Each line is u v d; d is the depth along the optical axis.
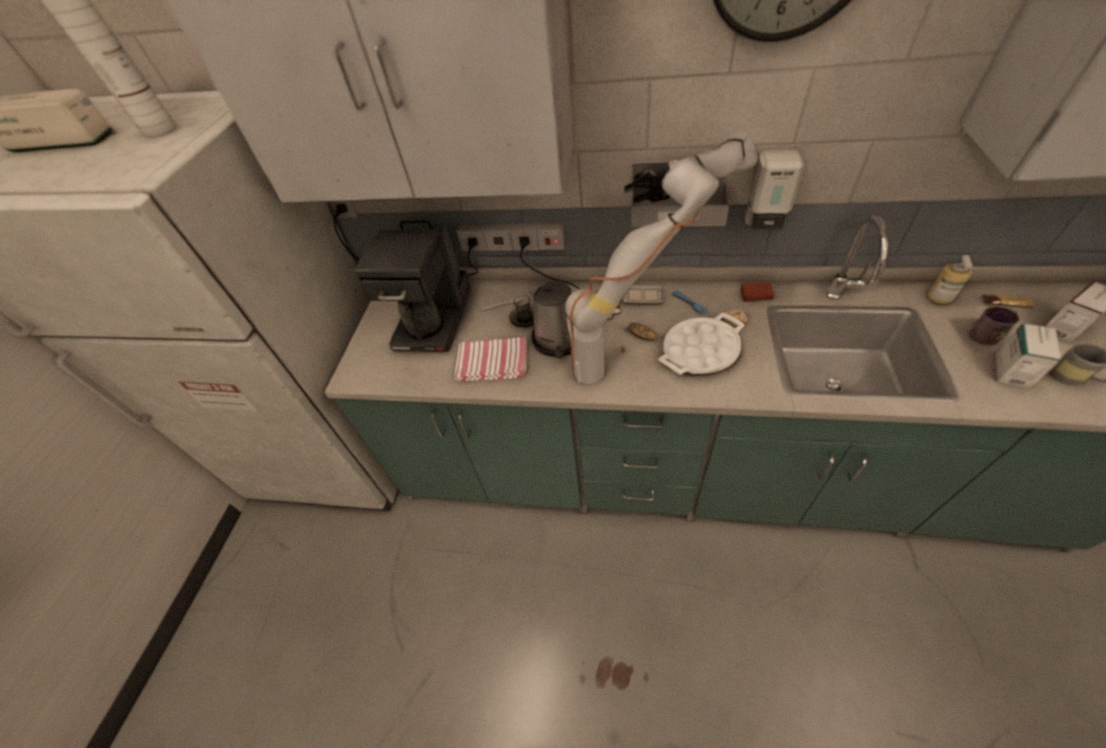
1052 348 1.371
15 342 1.569
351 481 2.108
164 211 1.192
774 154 1.468
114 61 1.219
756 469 1.779
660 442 1.726
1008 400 1.427
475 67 1.124
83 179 1.215
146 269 1.264
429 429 1.851
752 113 1.424
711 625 1.946
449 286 1.784
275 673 2.001
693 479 1.893
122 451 1.898
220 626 2.142
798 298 1.771
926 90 1.330
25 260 1.296
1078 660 1.775
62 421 1.700
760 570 2.057
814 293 1.779
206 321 1.397
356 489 2.166
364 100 1.213
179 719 1.939
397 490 2.474
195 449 2.061
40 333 1.545
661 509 2.122
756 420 1.562
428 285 1.566
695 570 2.084
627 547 2.176
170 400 1.770
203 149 1.283
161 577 2.078
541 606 2.057
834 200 1.592
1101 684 1.729
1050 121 1.078
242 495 2.397
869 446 1.588
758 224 1.594
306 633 2.085
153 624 2.054
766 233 1.713
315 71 1.175
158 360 1.580
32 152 1.352
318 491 2.238
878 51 1.277
